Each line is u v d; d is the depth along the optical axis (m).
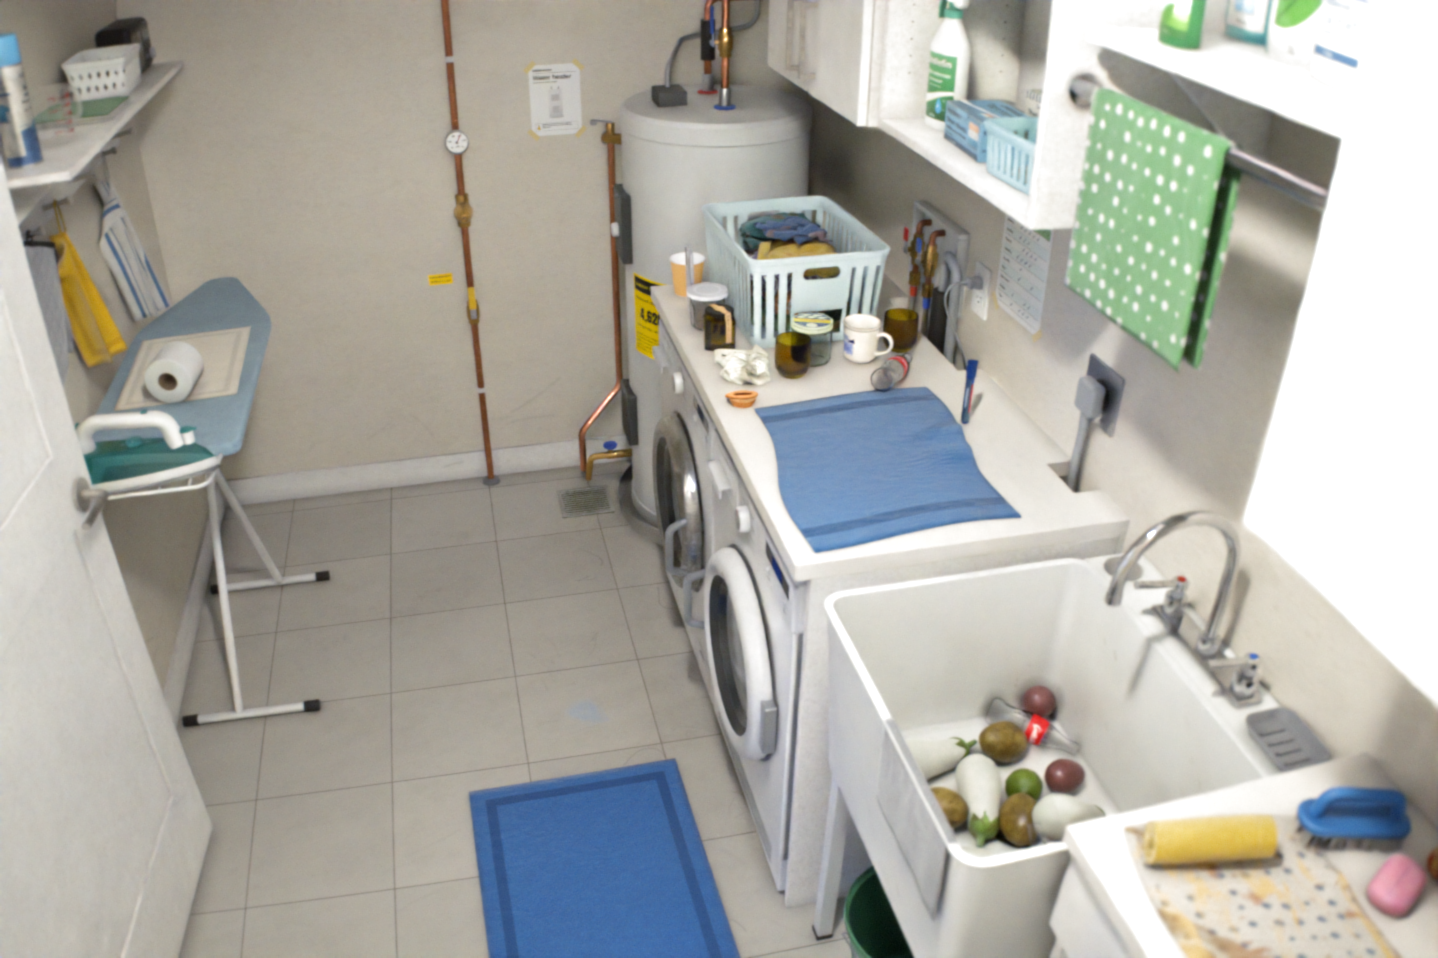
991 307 2.404
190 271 3.254
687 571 2.743
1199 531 1.769
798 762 2.108
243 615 3.189
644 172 2.950
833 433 2.225
